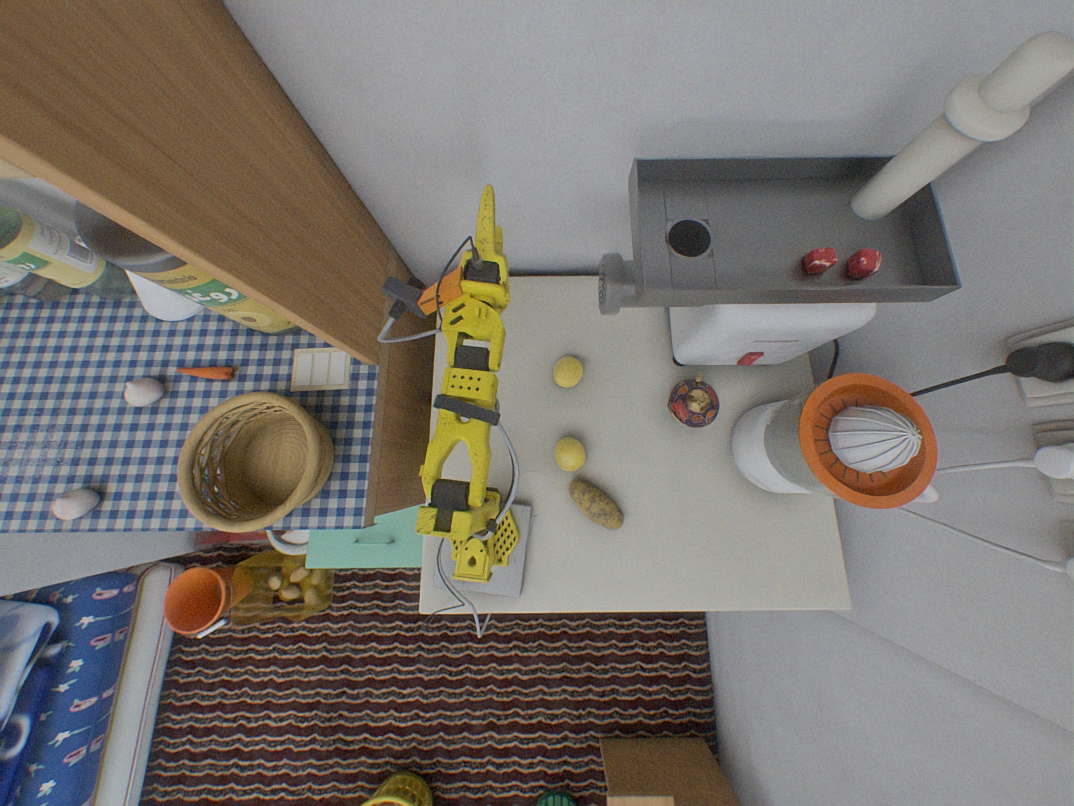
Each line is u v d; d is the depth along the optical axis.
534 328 0.644
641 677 1.261
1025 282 0.390
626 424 0.607
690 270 0.377
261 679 1.263
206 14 0.276
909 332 0.516
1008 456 0.406
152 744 1.223
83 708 1.018
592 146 0.424
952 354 0.461
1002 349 0.410
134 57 0.227
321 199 0.413
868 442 0.384
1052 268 0.369
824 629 0.735
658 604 0.548
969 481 0.444
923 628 0.501
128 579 1.138
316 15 0.300
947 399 0.468
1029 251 0.386
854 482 0.419
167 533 1.141
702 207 0.393
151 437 0.524
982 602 0.432
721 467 0.591
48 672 0.972
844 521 0.634
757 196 0.396
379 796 1.071
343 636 1.291
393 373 0.599
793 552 0.563
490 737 1.225
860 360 0.598
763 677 0.950
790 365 0.628
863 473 0.421
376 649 1.282
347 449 0.520
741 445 0.557
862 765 0.648
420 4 0.293
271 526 0.498
